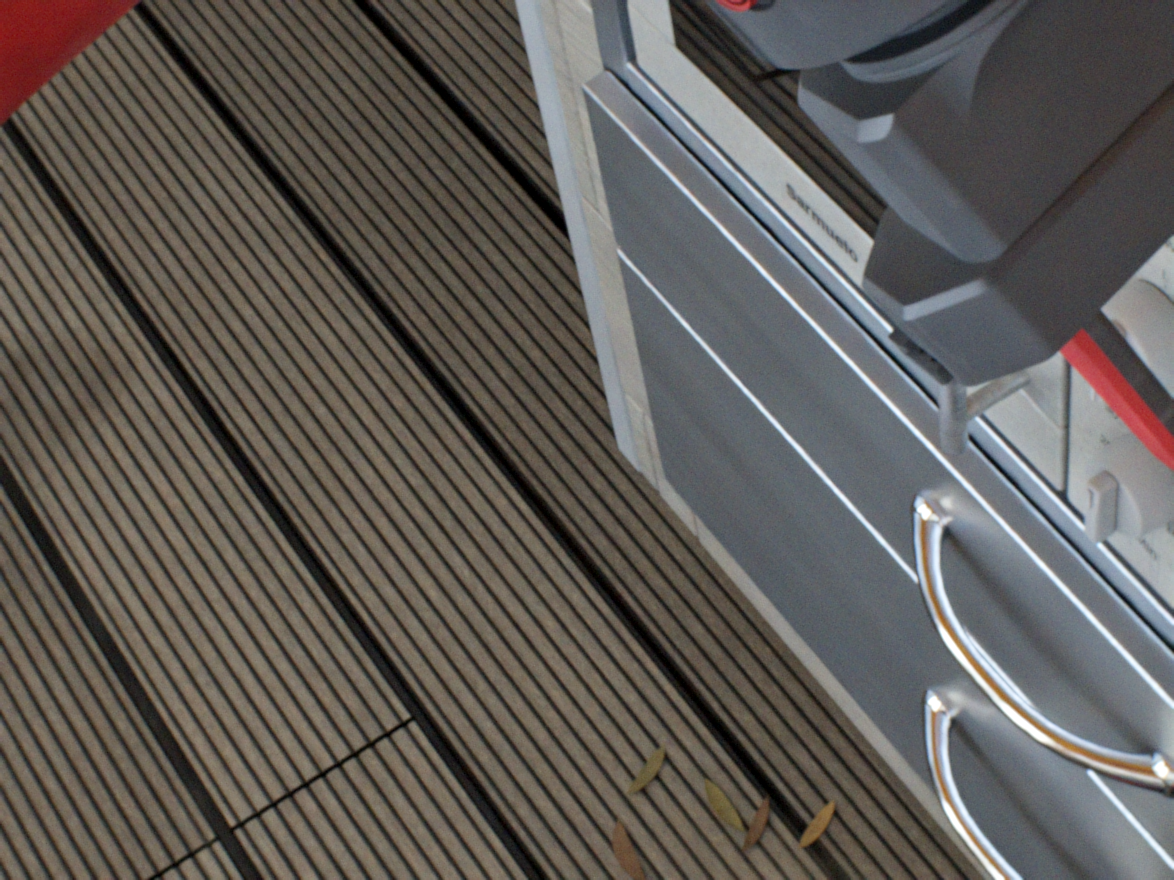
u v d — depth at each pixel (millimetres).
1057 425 1046
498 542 1745
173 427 1849
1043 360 494
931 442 1147
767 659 1655
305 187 1976
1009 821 1346
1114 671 1087
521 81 2009
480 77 2019
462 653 1693
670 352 1443
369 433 1819
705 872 1571
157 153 2025
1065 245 485
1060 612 1108
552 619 1699
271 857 1620
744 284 1257
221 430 1868
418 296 1888
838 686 1598
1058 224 483
